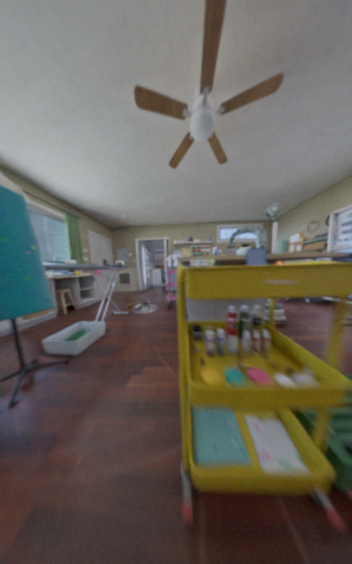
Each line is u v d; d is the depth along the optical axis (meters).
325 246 2.589
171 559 0.274
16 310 0.643
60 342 1.043
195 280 0.244
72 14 0.691
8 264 0.635
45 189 2.265
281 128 1.385
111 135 1.415
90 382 0.787
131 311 2.233
